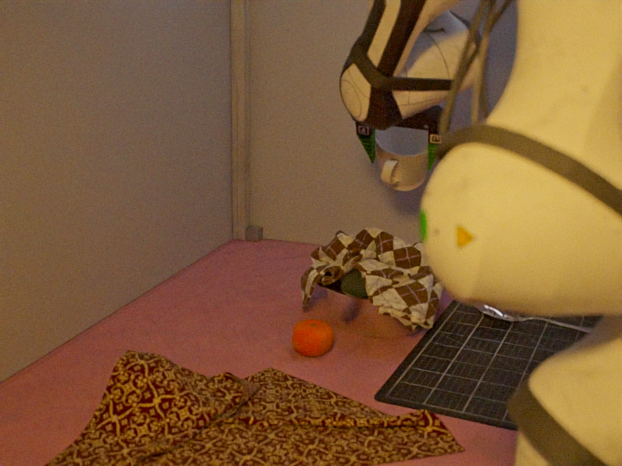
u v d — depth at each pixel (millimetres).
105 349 1201
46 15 1101
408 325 1189
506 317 1336
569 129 455
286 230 1771
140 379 977
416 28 869
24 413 1009
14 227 1082
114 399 974
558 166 446
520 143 456
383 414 1015
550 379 527
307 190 1733
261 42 1684
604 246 445
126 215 1351
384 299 1179
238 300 1411
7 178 1059
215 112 1638
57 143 1153
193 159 1565
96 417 967
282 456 919
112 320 1312
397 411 1030
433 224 475
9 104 1048
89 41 1201
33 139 1101
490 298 471
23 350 1127
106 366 1144
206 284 1490
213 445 940
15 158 1070
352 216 1715
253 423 985
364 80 960
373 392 1080
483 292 466
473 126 483
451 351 1209
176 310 1360
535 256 447
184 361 1164
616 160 452
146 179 1402
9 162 1059
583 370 517
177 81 1472
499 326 1308
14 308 1099
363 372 1139
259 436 961
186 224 1565
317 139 1697
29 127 1090
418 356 1189
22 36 1059
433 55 978
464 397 1065
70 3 1148
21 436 955
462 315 1353
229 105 1699
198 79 1551
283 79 1688
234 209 1765
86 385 1086
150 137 1400
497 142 462
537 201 445
